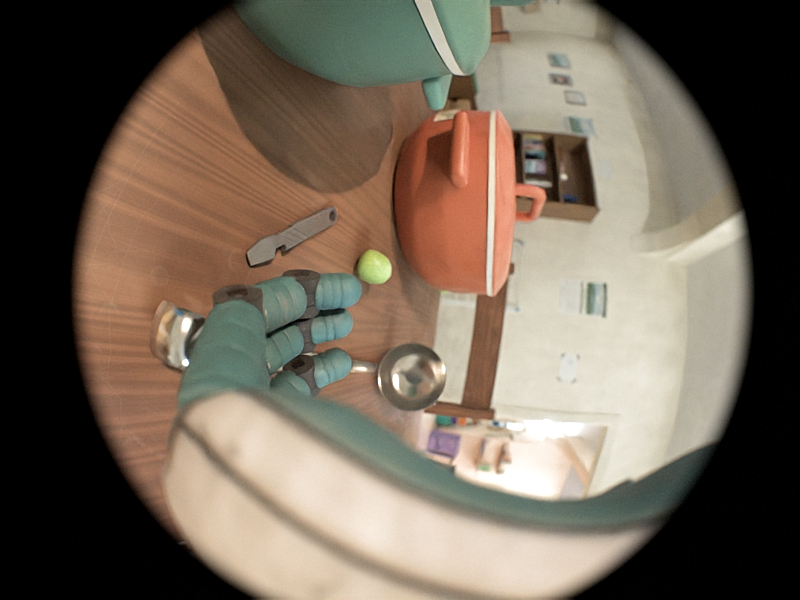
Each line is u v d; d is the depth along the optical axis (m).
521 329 2.106
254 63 0.086
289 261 0.145
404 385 0.293
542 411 1.915
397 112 0.252
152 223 0.066
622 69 2.046
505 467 4.181
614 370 1.779
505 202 0.221
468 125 0.206
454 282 0.286
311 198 0.155
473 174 0.216
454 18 0.065
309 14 0.059
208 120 0.077
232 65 0.076
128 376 0.057
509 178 0.220
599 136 2.093
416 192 0.237
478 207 0.222
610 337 1.840
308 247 0.160
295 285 0.081
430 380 0.291
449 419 4.706
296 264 0.151
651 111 1.832
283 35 0.069
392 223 0.278
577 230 2.070
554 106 2.301
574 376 1.892
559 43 2.397
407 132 0.286
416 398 0.284
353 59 0.089
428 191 0.231
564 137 1.970
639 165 1.912
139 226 0.060
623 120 2.009
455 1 0.058
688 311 1.572
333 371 0.106
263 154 0.112
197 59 0.058
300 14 0.059
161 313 0.062
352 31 0.071
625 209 1.932
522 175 2.129
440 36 0.074
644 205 1.863
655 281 1.752
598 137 2.096
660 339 1.661
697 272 1.457
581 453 3.071
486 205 0.219
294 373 0.096
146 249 0.065
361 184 0.210
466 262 0.256
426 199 0.235
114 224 0.050
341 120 0.168
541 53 2.458
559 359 1.961
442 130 0.228
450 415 0.602
